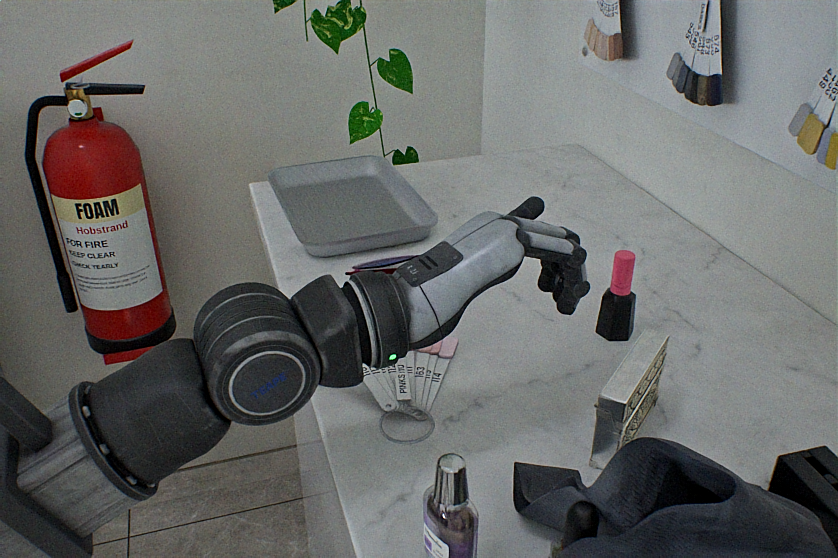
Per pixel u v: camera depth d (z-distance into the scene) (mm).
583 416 587
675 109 848
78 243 1199
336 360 472
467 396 610
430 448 558
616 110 1002
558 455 551
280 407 464
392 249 831
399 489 523
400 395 589
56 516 448
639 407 545
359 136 1103
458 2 1351
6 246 1325
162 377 449
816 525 384
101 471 434
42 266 1360
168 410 442
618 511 397
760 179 763
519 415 589
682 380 625
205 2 1230
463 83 1427
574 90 1103
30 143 1154
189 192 1374
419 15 1342
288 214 853
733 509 346
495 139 1424
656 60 868
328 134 1398
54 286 1385
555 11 1121
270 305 472
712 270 783
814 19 643
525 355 658
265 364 445
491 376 632
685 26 809
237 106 1325
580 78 1080
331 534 872
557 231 534
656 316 709
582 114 1091
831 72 617
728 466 539
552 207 921
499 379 629
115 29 1211
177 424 445
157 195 1359
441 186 980
